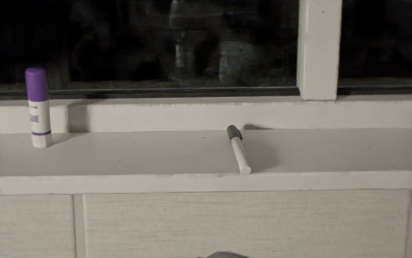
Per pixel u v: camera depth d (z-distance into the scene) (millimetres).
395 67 4717
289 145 992
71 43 4648
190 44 4654
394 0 4564
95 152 980
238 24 4609
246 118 1042
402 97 1048
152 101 1045
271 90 1070
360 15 4595
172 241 972
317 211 958
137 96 1057
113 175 917
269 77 4416
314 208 956
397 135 1019
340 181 920
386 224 966
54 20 4619
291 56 4688
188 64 4311
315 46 1010
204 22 4605
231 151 977
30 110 980
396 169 921
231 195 949
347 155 961
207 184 920
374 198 952
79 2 4552
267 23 4608
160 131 1043
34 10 4595
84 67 4705
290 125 1047
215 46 4659
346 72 4728
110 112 1038
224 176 916
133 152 978
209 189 922
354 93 1057
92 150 986
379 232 970
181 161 950
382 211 959
